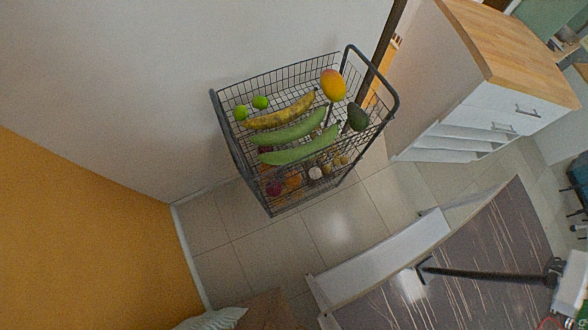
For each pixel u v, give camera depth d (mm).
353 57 763
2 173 262
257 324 507
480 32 580
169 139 719
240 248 1187
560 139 1170
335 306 462
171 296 780
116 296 490
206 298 1058
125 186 819
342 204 1278
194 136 779
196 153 887
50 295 282
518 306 397
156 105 556
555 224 1143
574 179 1233
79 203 507
